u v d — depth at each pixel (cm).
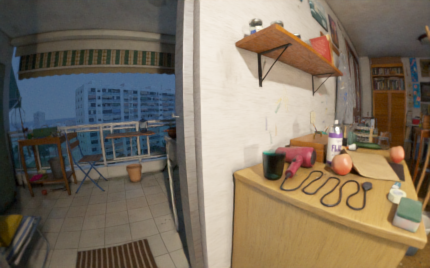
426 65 134.8
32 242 54.0
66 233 84.7
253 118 65.0
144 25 209.1
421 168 89.0
